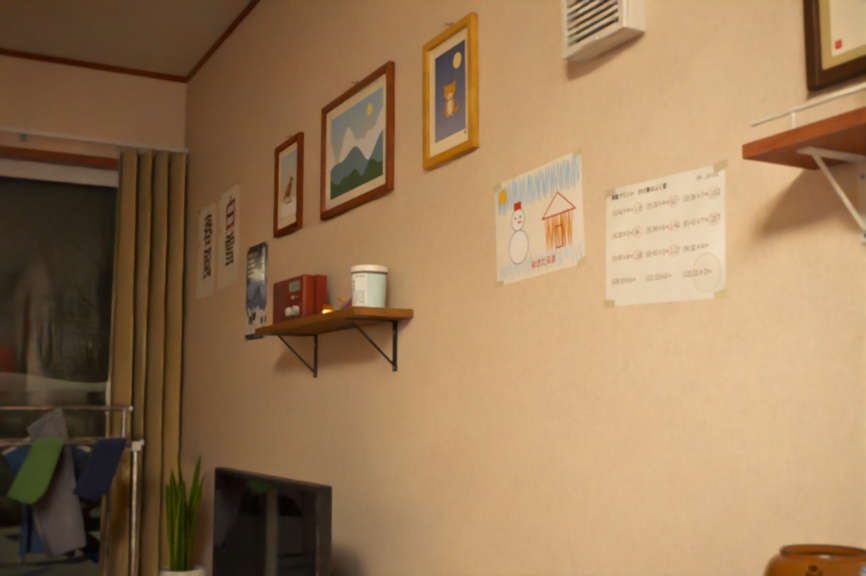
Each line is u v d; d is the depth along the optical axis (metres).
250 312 3.158
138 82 3.995
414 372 2.123
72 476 3.220
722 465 1.316
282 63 3.020
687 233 1.401
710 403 1.342
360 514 2.326
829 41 1.193
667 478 1.409
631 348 1.495
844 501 1.144
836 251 1.174
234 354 3.285
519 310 1.774
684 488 1.377
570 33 1.610
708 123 1.377
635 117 1.518
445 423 1.990
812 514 1.183
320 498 1.941
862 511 1.122
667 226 1.439
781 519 1.224
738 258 1.312
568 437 1.622
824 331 1.183
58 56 3.849
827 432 1.171
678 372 1.401
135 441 3.208
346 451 2.420
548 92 1.732
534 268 1.738
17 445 3.035
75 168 3.915
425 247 2.111
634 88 1.524
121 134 3.942
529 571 1.699
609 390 1.535
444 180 2.053
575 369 1.616
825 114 1.200
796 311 1.222
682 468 1.383
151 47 3.752
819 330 1.189
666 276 1.434
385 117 2.313
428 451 2.047
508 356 1.797
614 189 1.552
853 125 1.018
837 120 1.036
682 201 1.414
